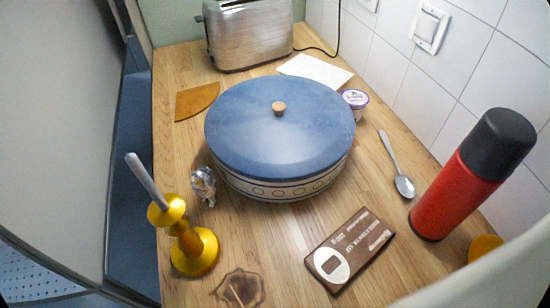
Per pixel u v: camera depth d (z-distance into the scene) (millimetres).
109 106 876
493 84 403
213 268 439
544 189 349
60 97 568
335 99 576
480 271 117
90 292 566
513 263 116
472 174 320
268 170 456
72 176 546
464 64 448
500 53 376
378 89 724
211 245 451
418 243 455
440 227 411
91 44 822
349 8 750
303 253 452
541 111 333
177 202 344
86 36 791
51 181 466
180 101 729
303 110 549
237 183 506
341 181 548
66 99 594
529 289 106
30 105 449
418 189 529
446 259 432
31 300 499
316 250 443
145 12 874
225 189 543
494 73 396
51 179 467
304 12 1059
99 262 556
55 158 498
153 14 888
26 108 434
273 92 594
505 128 275
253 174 455
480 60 415
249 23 729
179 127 669
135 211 1251
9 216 333
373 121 665
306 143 490
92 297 983
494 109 297
